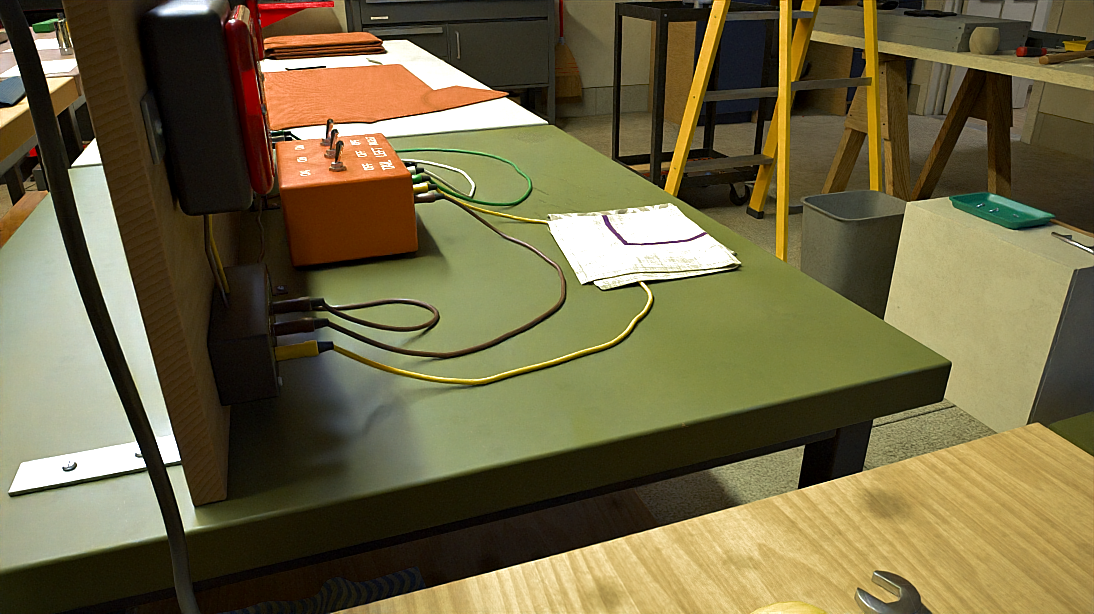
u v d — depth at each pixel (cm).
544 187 96.0
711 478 169.6
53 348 58.1
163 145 37.5
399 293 67.0
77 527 39.8
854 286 224.7
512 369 54.8
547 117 474.1
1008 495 41.7
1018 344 174.6
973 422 188.2
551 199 91.4
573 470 46.9
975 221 186.8
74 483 43.0
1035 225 182.8
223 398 45.4
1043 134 448.4
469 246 77.3
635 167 352.9
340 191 69.3
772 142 308.4
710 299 65.4
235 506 41.4
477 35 438.8
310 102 148.7
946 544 38.3
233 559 41.2
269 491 42.6
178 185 39.0
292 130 127.8
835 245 218.7
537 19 449.0
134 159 33.4
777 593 35.6
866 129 288.7
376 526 43.6
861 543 38.5
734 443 50.8
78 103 134.8
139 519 40.4
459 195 85.2
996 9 513.5
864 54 278.7
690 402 50.7
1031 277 168.7
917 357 56.0
